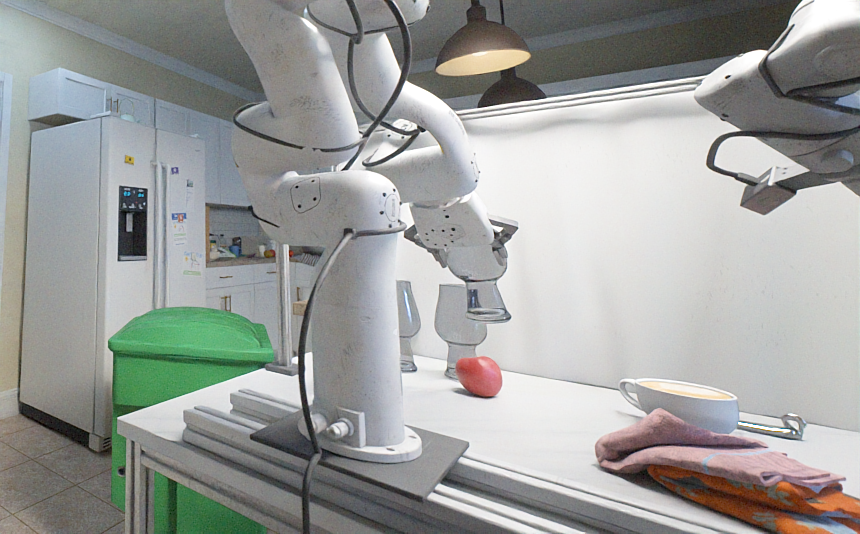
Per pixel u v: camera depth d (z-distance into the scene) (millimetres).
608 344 932
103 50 3789
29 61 3269
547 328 990
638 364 893
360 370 532
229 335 1522
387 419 523
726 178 845
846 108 470
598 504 443
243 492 578
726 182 844
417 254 1180
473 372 854
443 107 630
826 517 468
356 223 547
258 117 611
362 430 519
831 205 767
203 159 3247
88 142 2753
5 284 2986
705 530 404
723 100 540
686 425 550
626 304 916
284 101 556
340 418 533
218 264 3530
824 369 753
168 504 1505
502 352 1040
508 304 1044
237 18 569
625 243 928
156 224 2774
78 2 3300
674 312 873
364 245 546
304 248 4363
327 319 560
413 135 645
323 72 537
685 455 529
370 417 523
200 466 614
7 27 3167
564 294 978
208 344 1532
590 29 3529
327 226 574
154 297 2792
